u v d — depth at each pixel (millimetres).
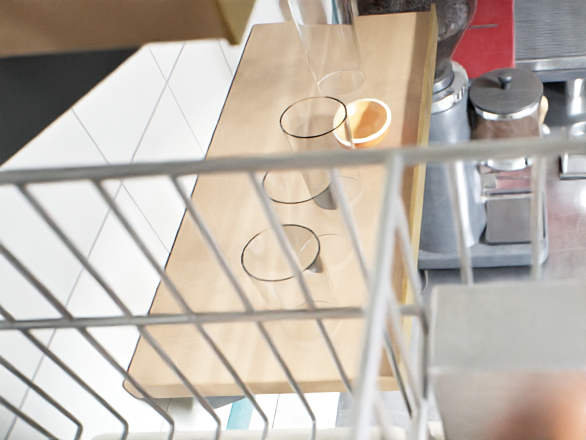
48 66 293
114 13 220
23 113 314
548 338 248
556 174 1408
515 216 1281
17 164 430
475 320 256
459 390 255
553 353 245
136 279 560
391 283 569
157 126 598
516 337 250
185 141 648
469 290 264
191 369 536
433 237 1220
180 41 228
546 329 251
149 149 585
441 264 1258
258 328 298
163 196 606
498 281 1260
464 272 263
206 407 361
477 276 1271
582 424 277
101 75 297
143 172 222
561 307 256
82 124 495
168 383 531
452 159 215
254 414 800
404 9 942
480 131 1104
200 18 221
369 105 676
